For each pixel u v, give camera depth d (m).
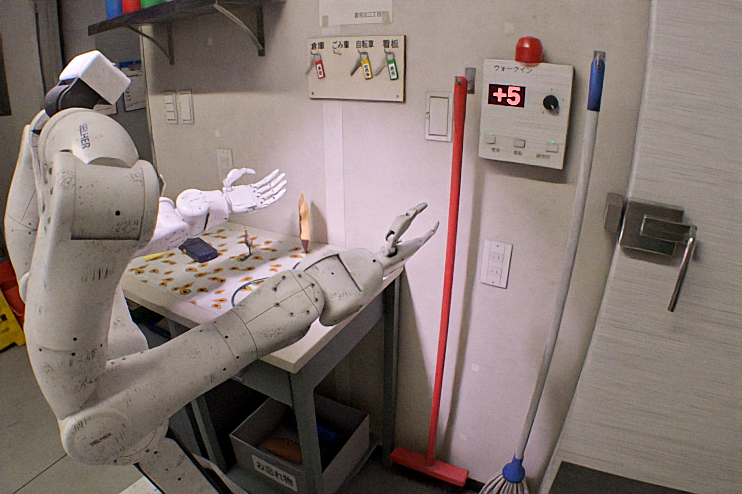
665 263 0.807
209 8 1.085
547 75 0.827
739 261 0.725
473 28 0.898
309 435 0.935
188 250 1.222
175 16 1.169
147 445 0.659
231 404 1.391
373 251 1.255
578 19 0.787
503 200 1.020
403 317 1.293
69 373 0.379
